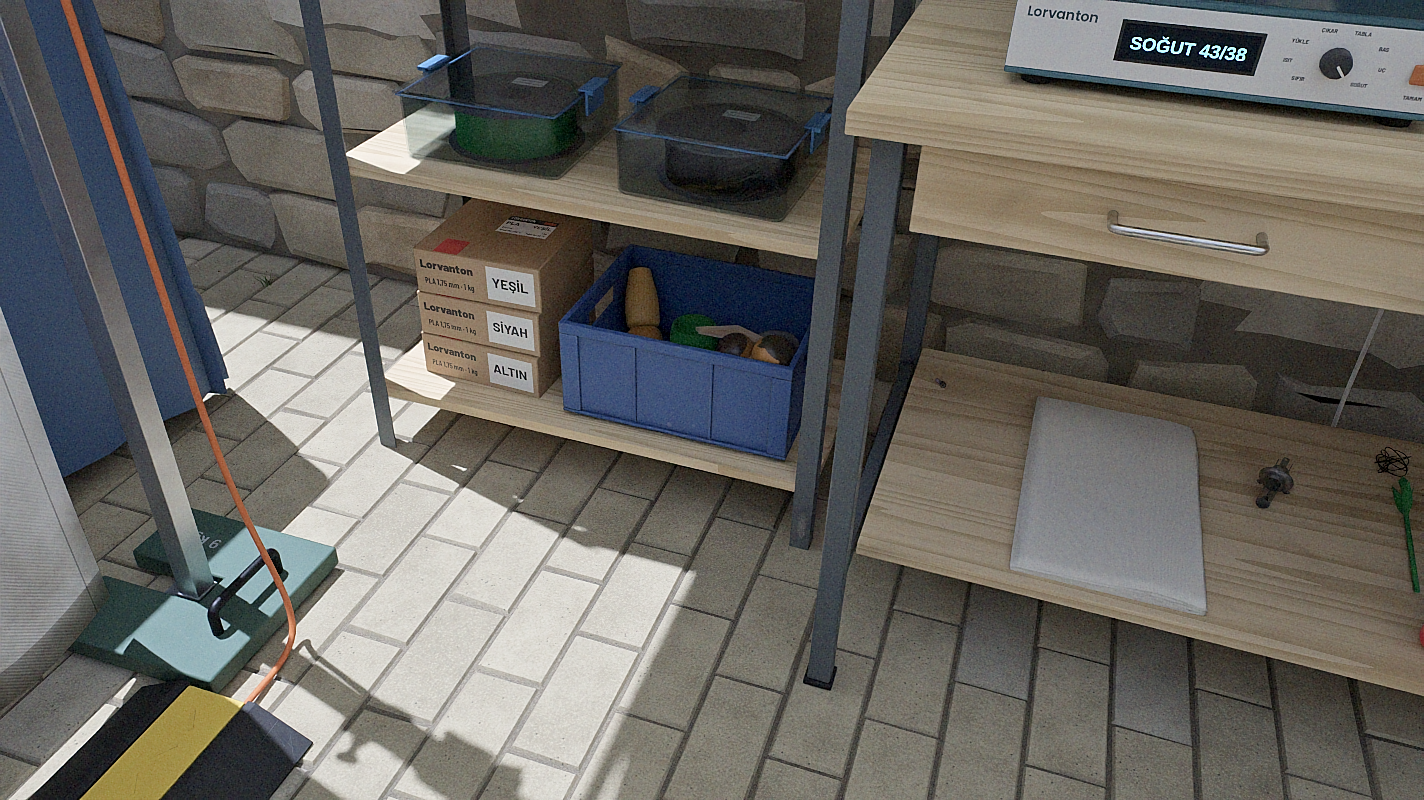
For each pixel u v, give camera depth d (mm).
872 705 1377
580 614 1493
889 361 1960
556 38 1853
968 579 1321
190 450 1770
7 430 1153
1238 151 880
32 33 1054
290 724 1327
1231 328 1741
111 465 1730
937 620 1510
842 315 1941
